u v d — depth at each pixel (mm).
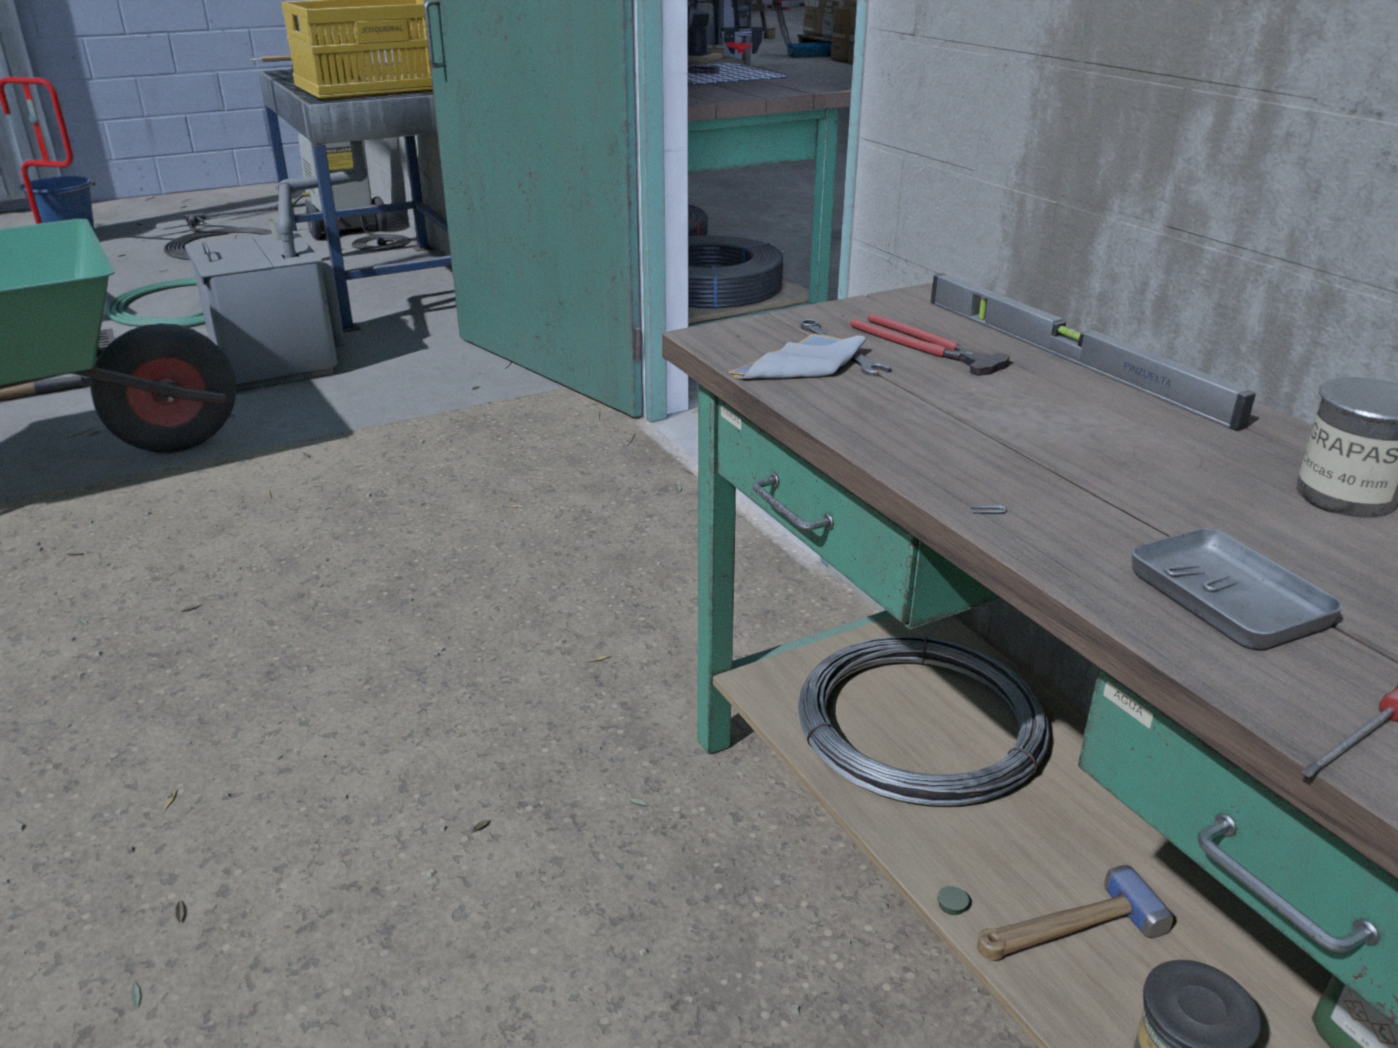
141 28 5650
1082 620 1082
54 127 5657
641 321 3322
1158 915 1499
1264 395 1545
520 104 3325
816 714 1852
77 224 3151
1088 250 1760
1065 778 1788
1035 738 1799
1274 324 1506
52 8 5440
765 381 1592
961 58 1905
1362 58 1324
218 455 3240
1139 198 1651
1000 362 1623
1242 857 1030
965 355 1647
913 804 1737
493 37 3311
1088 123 1701
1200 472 1344
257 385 3676
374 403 3568
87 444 3304
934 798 1717
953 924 1535
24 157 5571
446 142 3687
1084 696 2008
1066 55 1707
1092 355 1619
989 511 1253
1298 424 1465
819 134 3626
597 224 3252
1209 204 1549
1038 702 1887
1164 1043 1270
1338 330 1429
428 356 3928
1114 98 1648
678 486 3066
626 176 3086
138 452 3257
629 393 3418
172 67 5788
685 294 3339
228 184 6157
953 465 1360
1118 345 1578
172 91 5836
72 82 5611
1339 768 890
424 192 5102
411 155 4894
